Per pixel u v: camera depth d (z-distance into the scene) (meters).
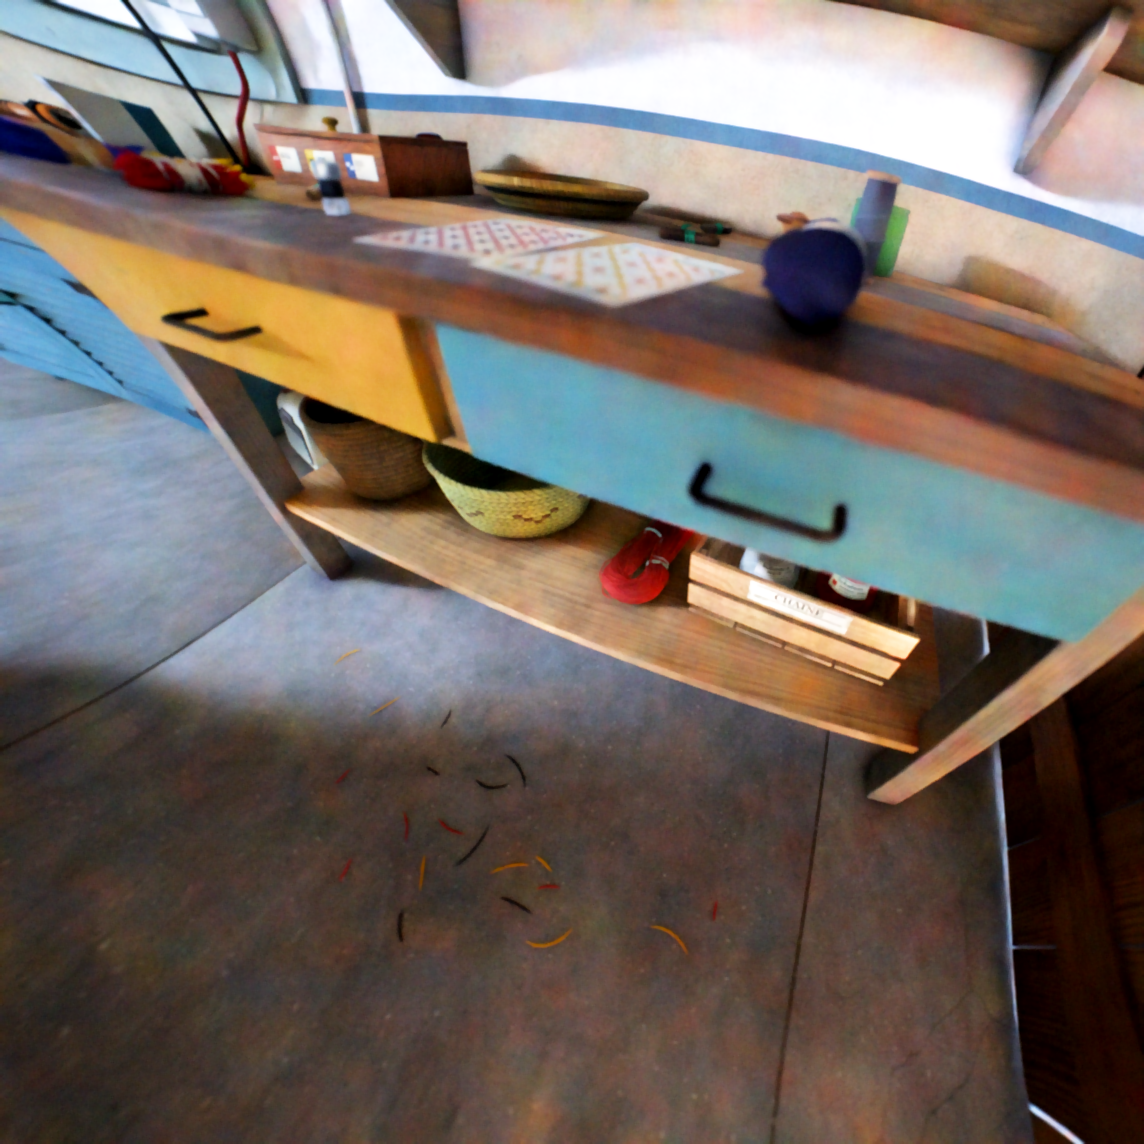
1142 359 0.696
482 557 0.663
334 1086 0.336
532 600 0.622
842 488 0.285
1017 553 0.281
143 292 0.362
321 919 0.406
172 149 0.815
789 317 0.307
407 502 0.718
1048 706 0.659
